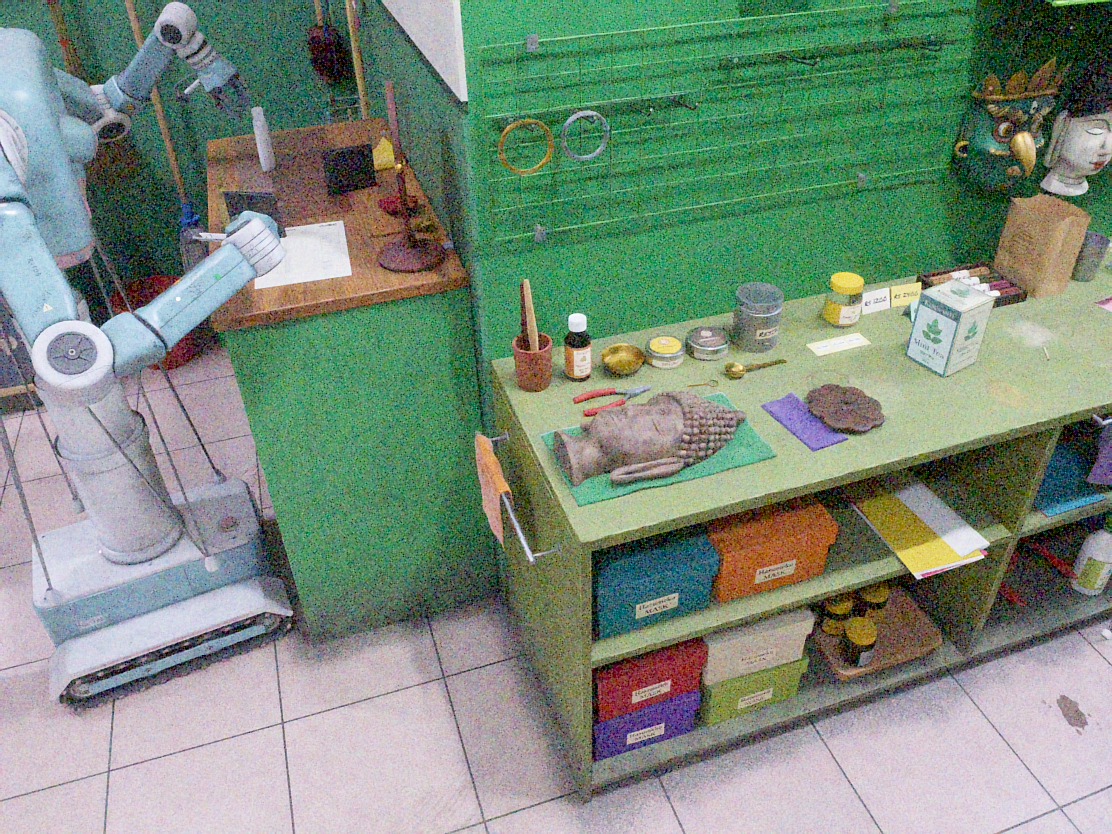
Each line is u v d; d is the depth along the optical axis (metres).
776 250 1.696
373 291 1.530
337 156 1.825
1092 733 1.751
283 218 1.776
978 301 1.491
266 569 1.986
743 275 1.704
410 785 1.699
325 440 1.677
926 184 1.724
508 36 1.308
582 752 1.559
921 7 1.502
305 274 1.583
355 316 1.552
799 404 1.482
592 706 1.621
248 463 2.488
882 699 1.830
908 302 1.748
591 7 1.324
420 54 1.591
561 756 1.743
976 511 1.674
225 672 1.918
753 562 1.465
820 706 1.752
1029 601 1.952
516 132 1.396
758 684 1.687
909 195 1.726
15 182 1.138
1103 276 1.829
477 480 1.857
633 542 1.459
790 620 1.619
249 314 1.478
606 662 1.432
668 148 1.482
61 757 1.756
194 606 1.897
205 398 2.745
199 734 1.795
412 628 2.007
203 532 1.925
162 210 2.932
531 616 1.772
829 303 1.668
